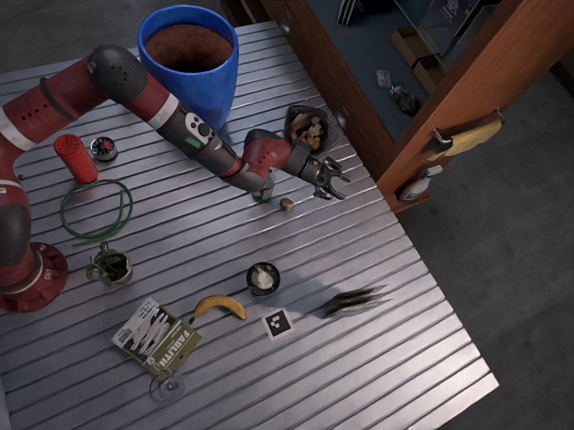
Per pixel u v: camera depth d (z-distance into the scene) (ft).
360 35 5.210
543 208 8.210
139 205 4.002
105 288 3.604
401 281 4.150
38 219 3.803
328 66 5.206
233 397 3.407
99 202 3.941
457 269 7.238
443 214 7.705
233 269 3.889
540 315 7.133
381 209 4.487
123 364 3.368
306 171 3.528
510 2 2.708
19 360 3.248
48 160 4.037
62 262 3.603
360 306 3.392
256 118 4.727
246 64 5.066
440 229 7.545
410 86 4.965
